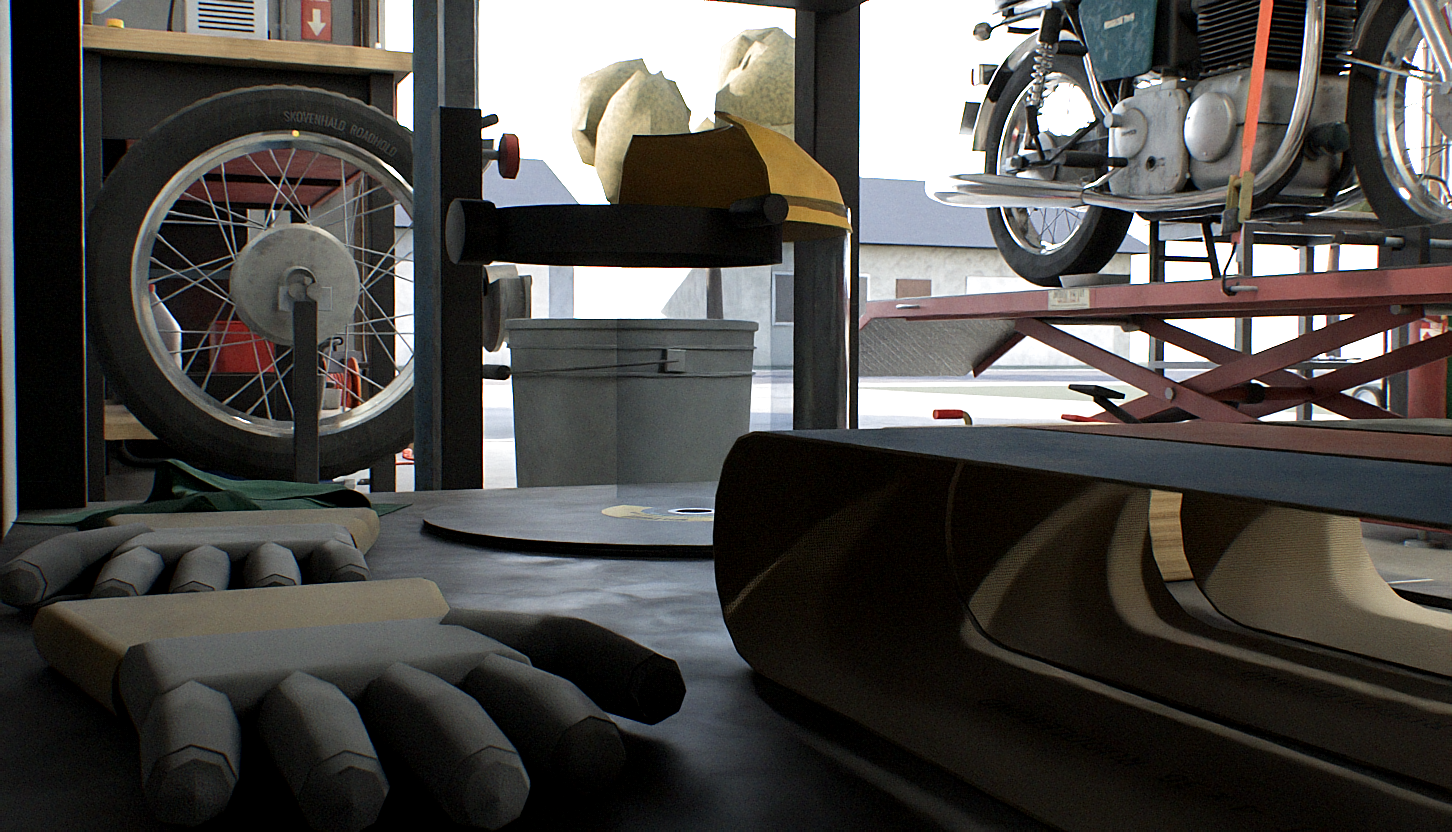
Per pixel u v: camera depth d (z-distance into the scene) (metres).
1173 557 0.738
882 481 0.589
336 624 0.497
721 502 0.567
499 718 0.397
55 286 1.059
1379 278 2.557
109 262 2.347
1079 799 0.376
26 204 1.050
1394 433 0.526
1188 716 0.462
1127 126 3.432
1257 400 3.328
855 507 0.589
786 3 1.251
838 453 0.570
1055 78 3.962
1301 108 3.010
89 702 0.480
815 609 0.574
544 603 0.671
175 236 4.171
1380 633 0.600
